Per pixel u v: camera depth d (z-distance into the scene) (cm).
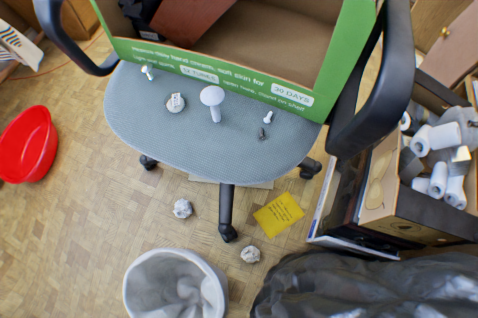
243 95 44.2
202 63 39.8
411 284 18.3
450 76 55.7
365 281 24.3
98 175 89.9
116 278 77.5
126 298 51.6
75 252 79.5
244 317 74.7
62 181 88.8
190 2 33.4
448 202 38.8
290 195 88.3
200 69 41.6
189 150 41.4
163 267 68.9
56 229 81.9
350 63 27.5
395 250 61.1
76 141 94.7
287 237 83.7
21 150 91.4
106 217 84.7
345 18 21.8
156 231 83.7
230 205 76.1
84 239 81.5
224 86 43.8
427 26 98.5
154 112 43.1
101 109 99.7
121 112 43.4
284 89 38.0
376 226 42.3
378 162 45.3
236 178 41.8
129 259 80.1
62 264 77.3
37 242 79.2
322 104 37.4
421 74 42.6
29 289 72.3
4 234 79.3
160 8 36.3
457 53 52.7
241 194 88.4
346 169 70.6
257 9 52.1
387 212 35.0
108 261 79.4
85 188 88.1
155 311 56.6
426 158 49.9
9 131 83.2
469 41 49.0
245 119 42.6
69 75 107.8
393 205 33.8
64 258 78.2
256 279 79.1
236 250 82.2
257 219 85.5
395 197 34.2
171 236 83.3
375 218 38.7
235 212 86.3
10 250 77.1
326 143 43.4
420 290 16.2
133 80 45.5
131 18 38.7
